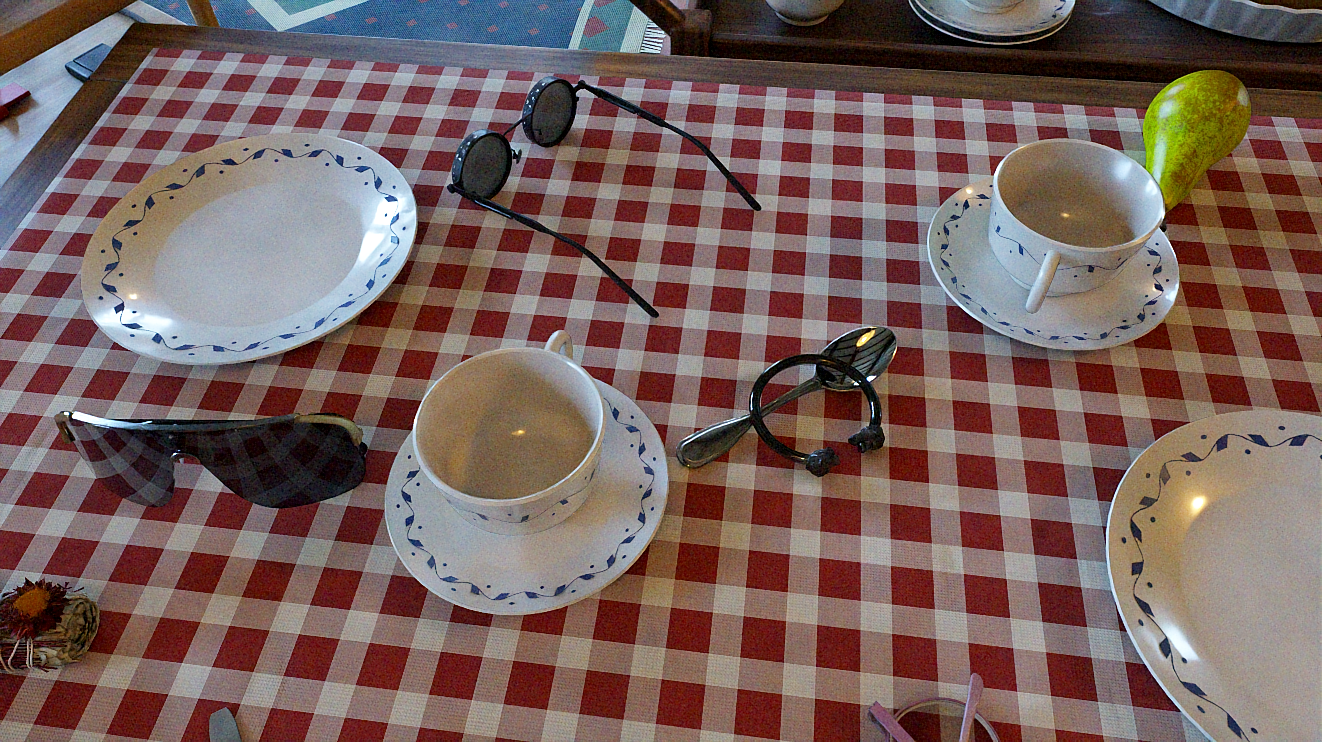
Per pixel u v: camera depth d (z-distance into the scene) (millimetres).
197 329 544
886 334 526
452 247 594
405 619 447
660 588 454
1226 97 575
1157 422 503
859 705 418
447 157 646
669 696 423
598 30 2015
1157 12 847
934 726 412
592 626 443
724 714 417
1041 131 647
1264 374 520
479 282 576
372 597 454
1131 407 509
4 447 512
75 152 658
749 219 603
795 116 663
